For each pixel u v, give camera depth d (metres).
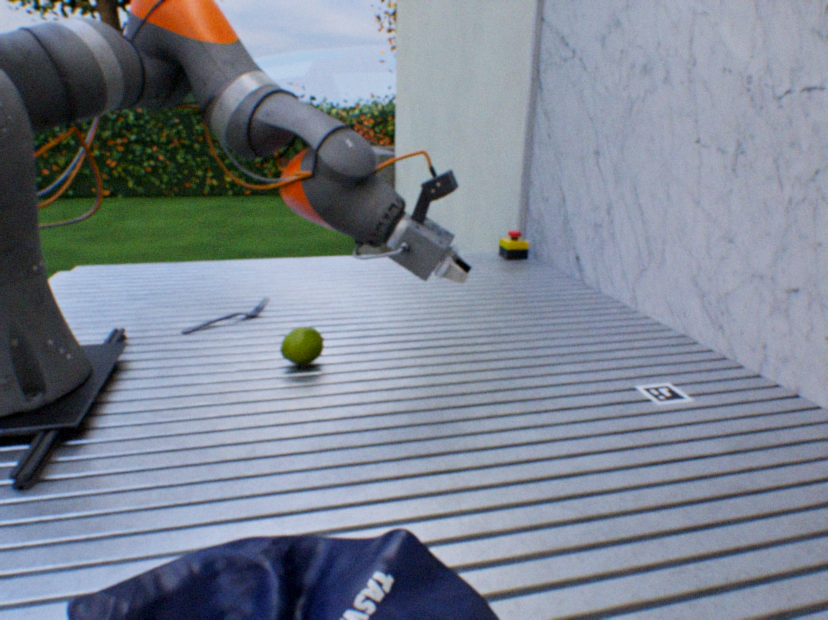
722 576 0.520
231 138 0.934
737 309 0.990
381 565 0.372
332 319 1.183
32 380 0.753
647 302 1.234
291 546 0.416
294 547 0.418
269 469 0.669
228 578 0.390
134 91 0.892
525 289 1.414
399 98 3.659
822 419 0.807
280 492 0.633
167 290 1.348
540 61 1.643
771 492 0.642
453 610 0.360
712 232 1.037
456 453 0.718
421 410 0.818
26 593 0.484
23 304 0.735
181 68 0.976
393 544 0.388
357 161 0.878
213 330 1.101
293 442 0.726
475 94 2.322
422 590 0.374
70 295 1.297
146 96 0.938
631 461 0.699
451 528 0.578
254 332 1.095
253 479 0.649
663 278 1.178
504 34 2.006
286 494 0.625
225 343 1.039
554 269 1.614
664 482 0.663
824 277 0.826
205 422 0.768
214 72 0.912
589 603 0.489
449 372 0.941
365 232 0.924
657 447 0.730
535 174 1.720
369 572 0.367
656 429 0.785
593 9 1.363
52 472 0.652
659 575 0.520
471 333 1.113
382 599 0.354
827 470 0.685
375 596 0.353
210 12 0.921
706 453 0.719
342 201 0.899
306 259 1.671
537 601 0.490
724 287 1.017
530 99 1.686
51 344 0.768
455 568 0.529
